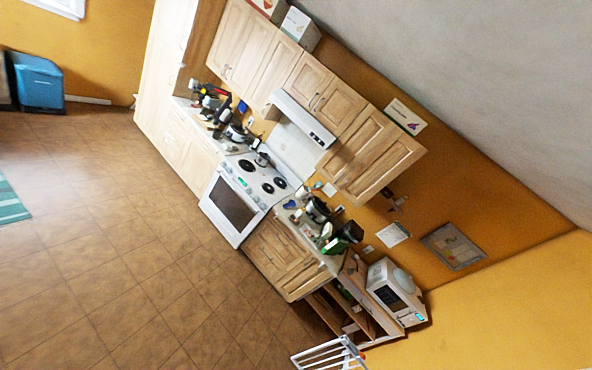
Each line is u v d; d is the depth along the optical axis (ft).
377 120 4.874
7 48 5.731
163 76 6.911
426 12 2.065
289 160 7.527
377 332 6.643
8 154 5.212
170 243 6.080
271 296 6.856
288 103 5.514
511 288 4.539
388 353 5.698
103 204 5.729
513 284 4.572
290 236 5.971
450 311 5.239
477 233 5.347
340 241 5.554
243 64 6.274
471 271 5.629
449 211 5.526
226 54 6.493
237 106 8.001
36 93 6.127
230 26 6.162
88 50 6.986
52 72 6.068
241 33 6.038
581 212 3.624
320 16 4.955
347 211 6.955
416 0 2.020
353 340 7.240
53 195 5.167
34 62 5.886
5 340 3.335
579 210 3.611
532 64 1.673
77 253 4.648
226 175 6.366
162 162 8.206
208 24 6.114
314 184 7.307
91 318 4.071
